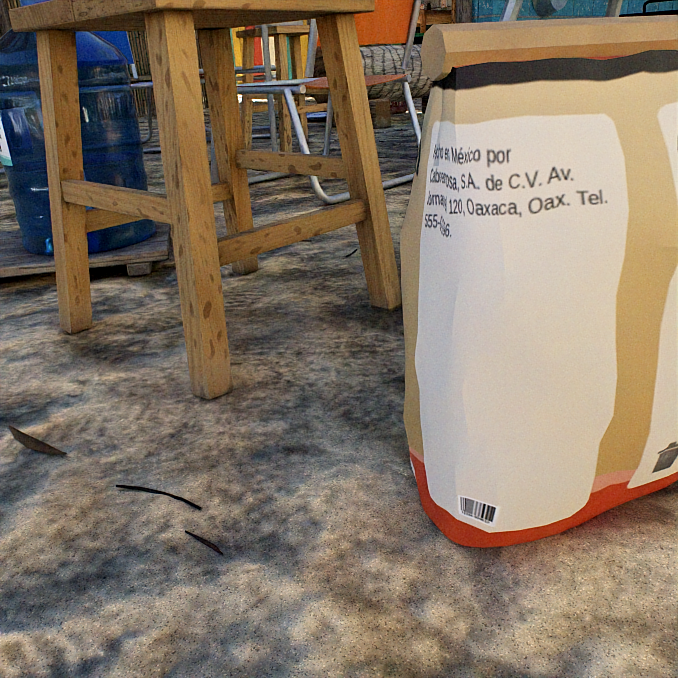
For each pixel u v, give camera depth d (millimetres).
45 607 483
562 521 504
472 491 473
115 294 1146
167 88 667
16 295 1174
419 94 3860
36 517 579
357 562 513
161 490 609
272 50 7642
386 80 1924
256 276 1198
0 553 538
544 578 486
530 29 394
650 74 422
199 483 614
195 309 729
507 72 384
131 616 470
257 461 642
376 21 1743
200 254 716
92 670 430
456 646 435
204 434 694
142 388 801
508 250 396
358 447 655
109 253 1229
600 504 526
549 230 400
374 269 966
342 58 836
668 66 425
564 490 483
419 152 441
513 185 392
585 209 405
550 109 390
